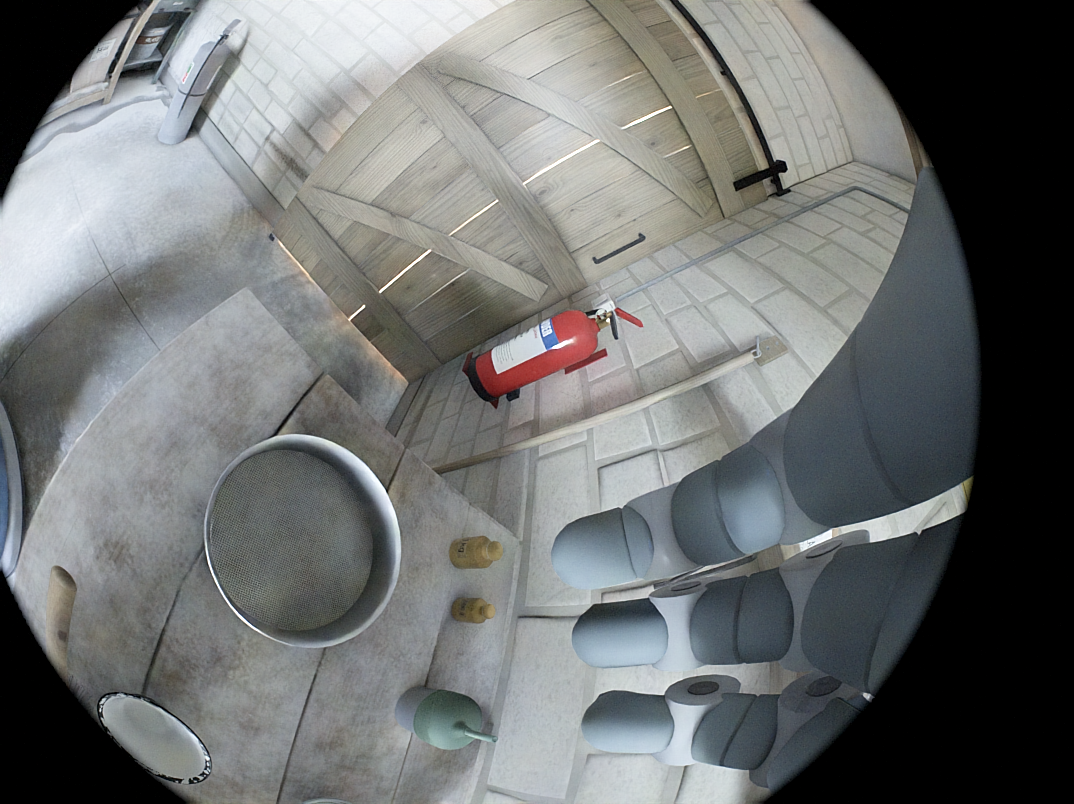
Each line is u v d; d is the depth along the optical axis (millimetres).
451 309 1419
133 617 86
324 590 253
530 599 464
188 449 204
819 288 407
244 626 171
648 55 539
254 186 1156
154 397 186
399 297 1425
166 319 756
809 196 559
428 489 445
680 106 640
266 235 1264
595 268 1163
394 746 185
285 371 328
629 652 59
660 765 114
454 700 221
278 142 1005
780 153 602
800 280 467
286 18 518
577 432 682
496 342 1417
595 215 1027
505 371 865
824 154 458
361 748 160
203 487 204
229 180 1101
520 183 996
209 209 984
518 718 285
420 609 336
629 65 603
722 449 424
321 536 282
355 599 275
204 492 203
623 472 541
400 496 398
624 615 68
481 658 362
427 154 986
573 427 677
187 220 874
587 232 1077
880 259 239
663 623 59
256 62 678
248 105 848
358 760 144
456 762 212
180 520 172
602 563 69
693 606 56
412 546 376
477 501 744
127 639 66
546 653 364
